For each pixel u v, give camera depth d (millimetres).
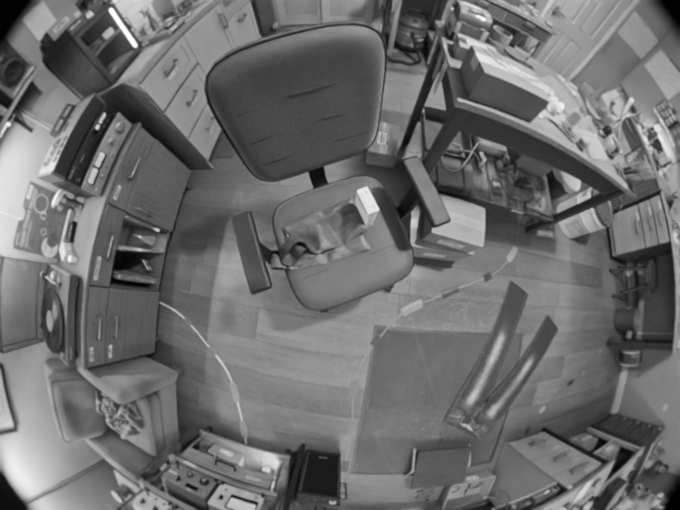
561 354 1158
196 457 728
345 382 1146
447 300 1235
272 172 652
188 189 1346
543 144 557
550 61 1336
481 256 1285
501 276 1264
